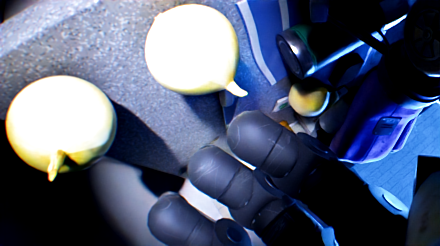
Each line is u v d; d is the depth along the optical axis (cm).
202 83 18.9
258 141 9.7
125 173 57.9
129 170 58.6
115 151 27.6
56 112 12.1
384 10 36.2
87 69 16.5
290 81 49.9
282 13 30.3
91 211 51.3
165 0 17.6
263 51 34.7
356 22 33.8
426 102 27.6
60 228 46.5
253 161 10.0
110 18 15.0
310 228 11.2
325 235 11.4
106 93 20.0
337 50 33.9
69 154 12.9
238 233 11.6
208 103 36.0
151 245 54.0
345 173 10.5
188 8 17.1
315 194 10.0
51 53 12.8
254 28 29.1
